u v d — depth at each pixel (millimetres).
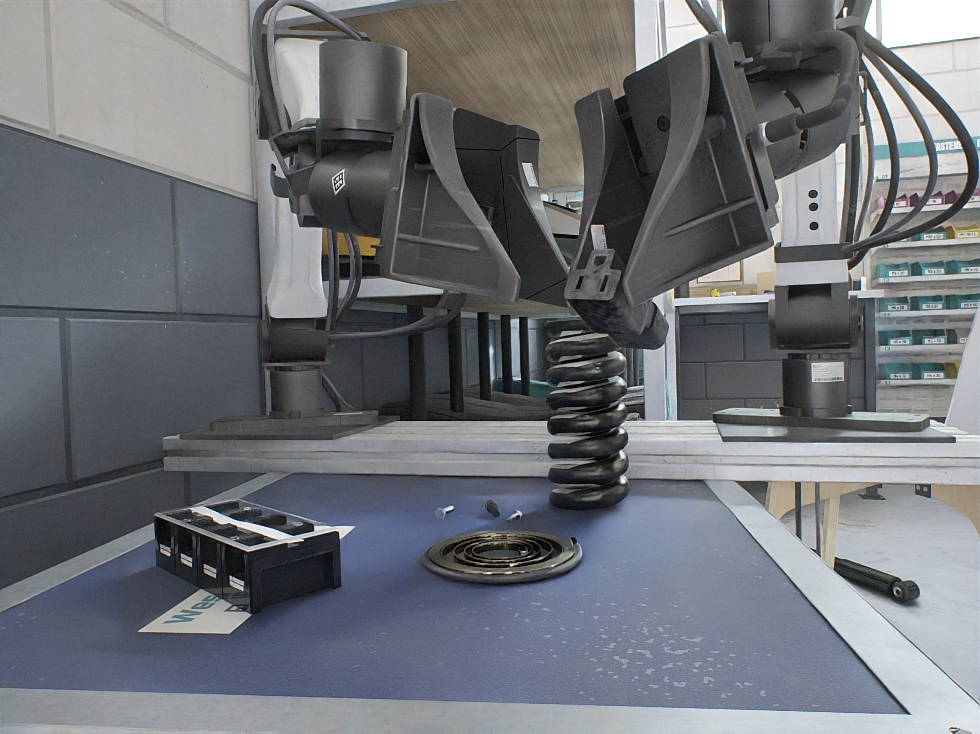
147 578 461
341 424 886
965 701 276
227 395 1131
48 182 819
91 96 881
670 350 2573
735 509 587
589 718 272
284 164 510
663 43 2332
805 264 702
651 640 343
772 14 379
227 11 1153
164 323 996
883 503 3118
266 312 874
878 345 3680
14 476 769
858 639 334
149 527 589
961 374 1366
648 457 729
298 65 644
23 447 780
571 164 2312
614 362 600
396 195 393
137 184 954
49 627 384
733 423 777
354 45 449
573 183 2598
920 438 645
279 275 822
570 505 602
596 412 598
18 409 775
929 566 2281
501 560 455
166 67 1012
